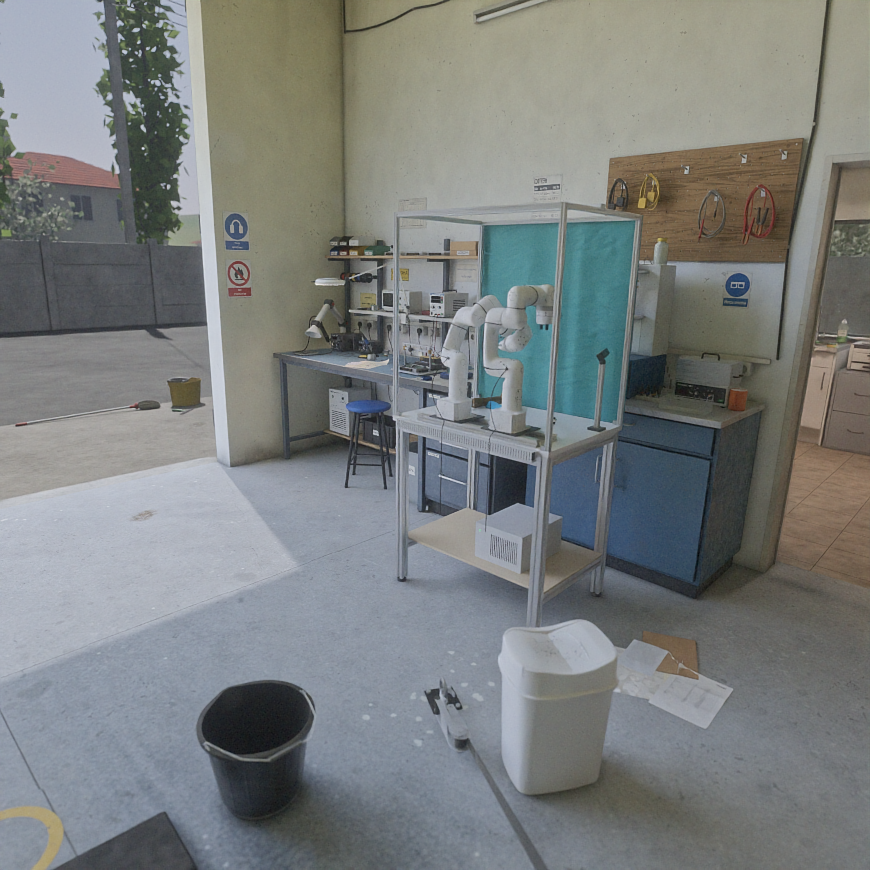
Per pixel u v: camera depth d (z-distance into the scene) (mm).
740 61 2941
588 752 1857
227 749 1884
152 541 3511
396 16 4376
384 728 2123
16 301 13519
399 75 4453
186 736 2064
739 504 3159
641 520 3068
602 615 2848
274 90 4482
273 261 4745
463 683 2363
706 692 2324
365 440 4912
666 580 3095
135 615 2770
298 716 1906
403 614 2827
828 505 4256
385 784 1890
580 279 2823
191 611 2813
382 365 4305
